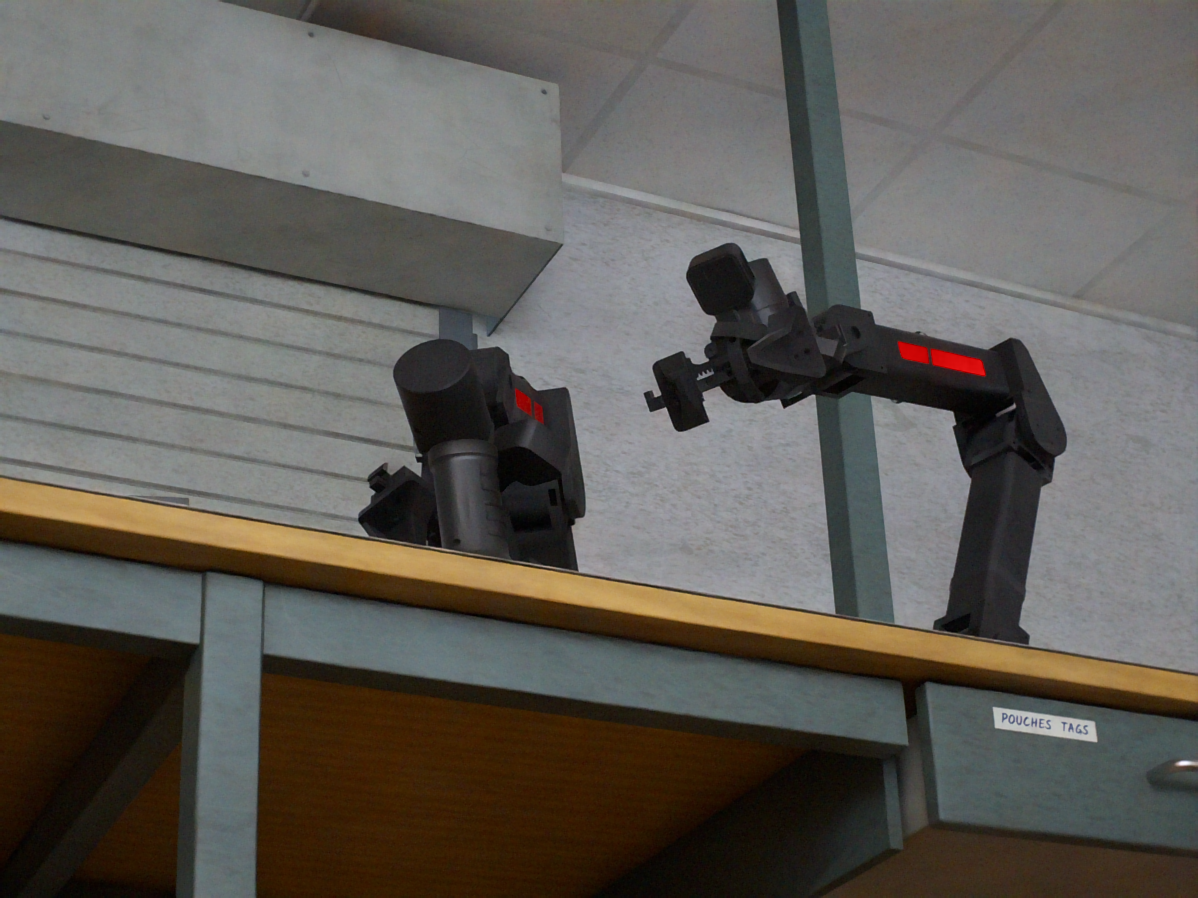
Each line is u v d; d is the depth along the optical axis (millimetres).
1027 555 2038
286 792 1783
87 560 1393
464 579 1462
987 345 4694
